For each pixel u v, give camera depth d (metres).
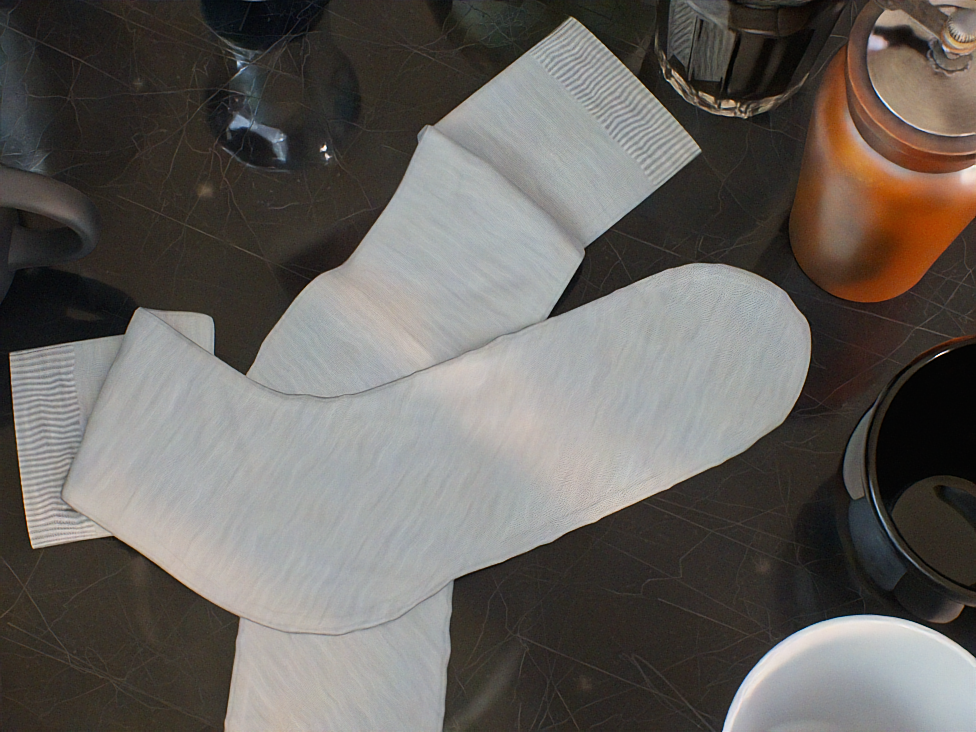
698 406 0.795
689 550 0.782
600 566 0.780
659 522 0.785
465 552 0.777
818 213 0.754
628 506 0.786
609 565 0.780
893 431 0.760
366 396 0.792
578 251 0.803
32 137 0.825
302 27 0.841
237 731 0.757
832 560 0.781
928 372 0.703
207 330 0.796
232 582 0.772
